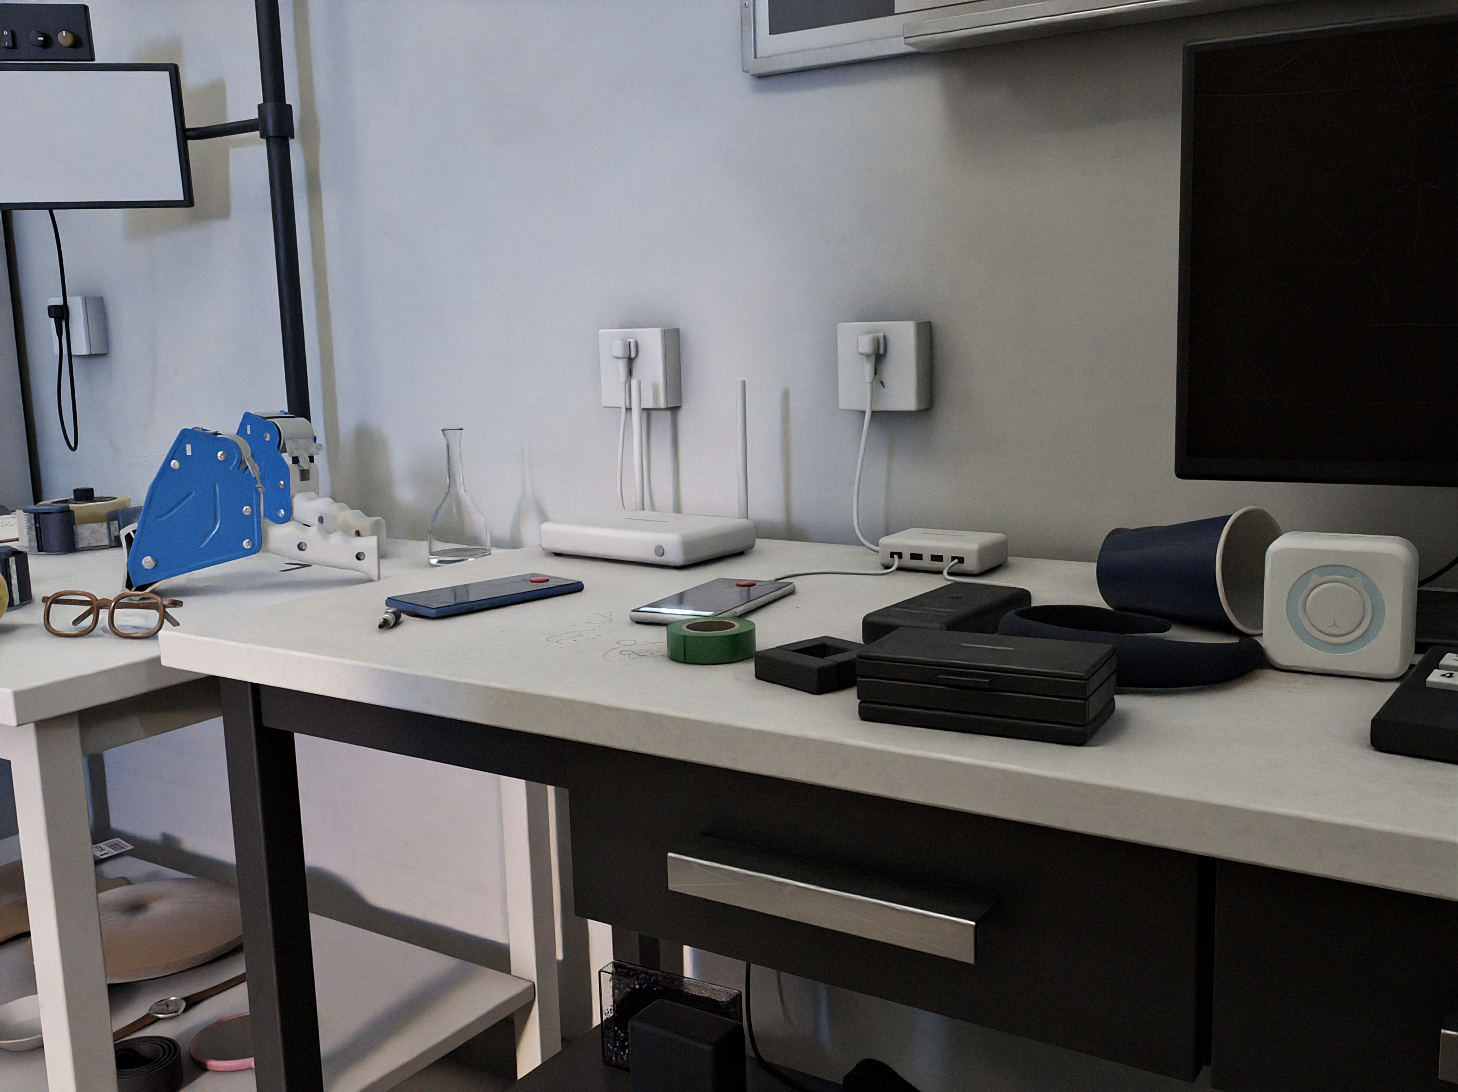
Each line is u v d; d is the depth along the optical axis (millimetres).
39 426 2223
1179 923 702
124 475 2115
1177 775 686
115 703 1161
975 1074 1443
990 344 1315
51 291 2149
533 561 1366
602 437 1591
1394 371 958
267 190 1842
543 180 1583
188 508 1383
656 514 1425
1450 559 1125
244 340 1913
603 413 1585
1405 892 640
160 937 1651
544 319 1612
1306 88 958
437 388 1724
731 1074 1204
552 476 1641
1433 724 695
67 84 1752
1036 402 1298
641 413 1465
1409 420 958
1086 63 1227
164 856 2208
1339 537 855
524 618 1102
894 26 1308
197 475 1382
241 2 1816
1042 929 745
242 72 1835
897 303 1362
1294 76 960
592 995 1731
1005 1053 1419
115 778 2252
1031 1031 758
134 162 1792
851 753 760
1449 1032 607
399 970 1664
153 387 2042
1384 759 701
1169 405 1231
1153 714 790
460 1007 1569
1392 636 834
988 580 1198
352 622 1107
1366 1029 659
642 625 1063
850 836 804
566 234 1576
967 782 723
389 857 1906
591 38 1517
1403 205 940
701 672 916
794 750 780
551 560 1369
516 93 1586
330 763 1946
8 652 1173
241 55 1831
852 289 1387
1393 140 937
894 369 1334
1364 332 963
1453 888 601
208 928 1682
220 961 1703
